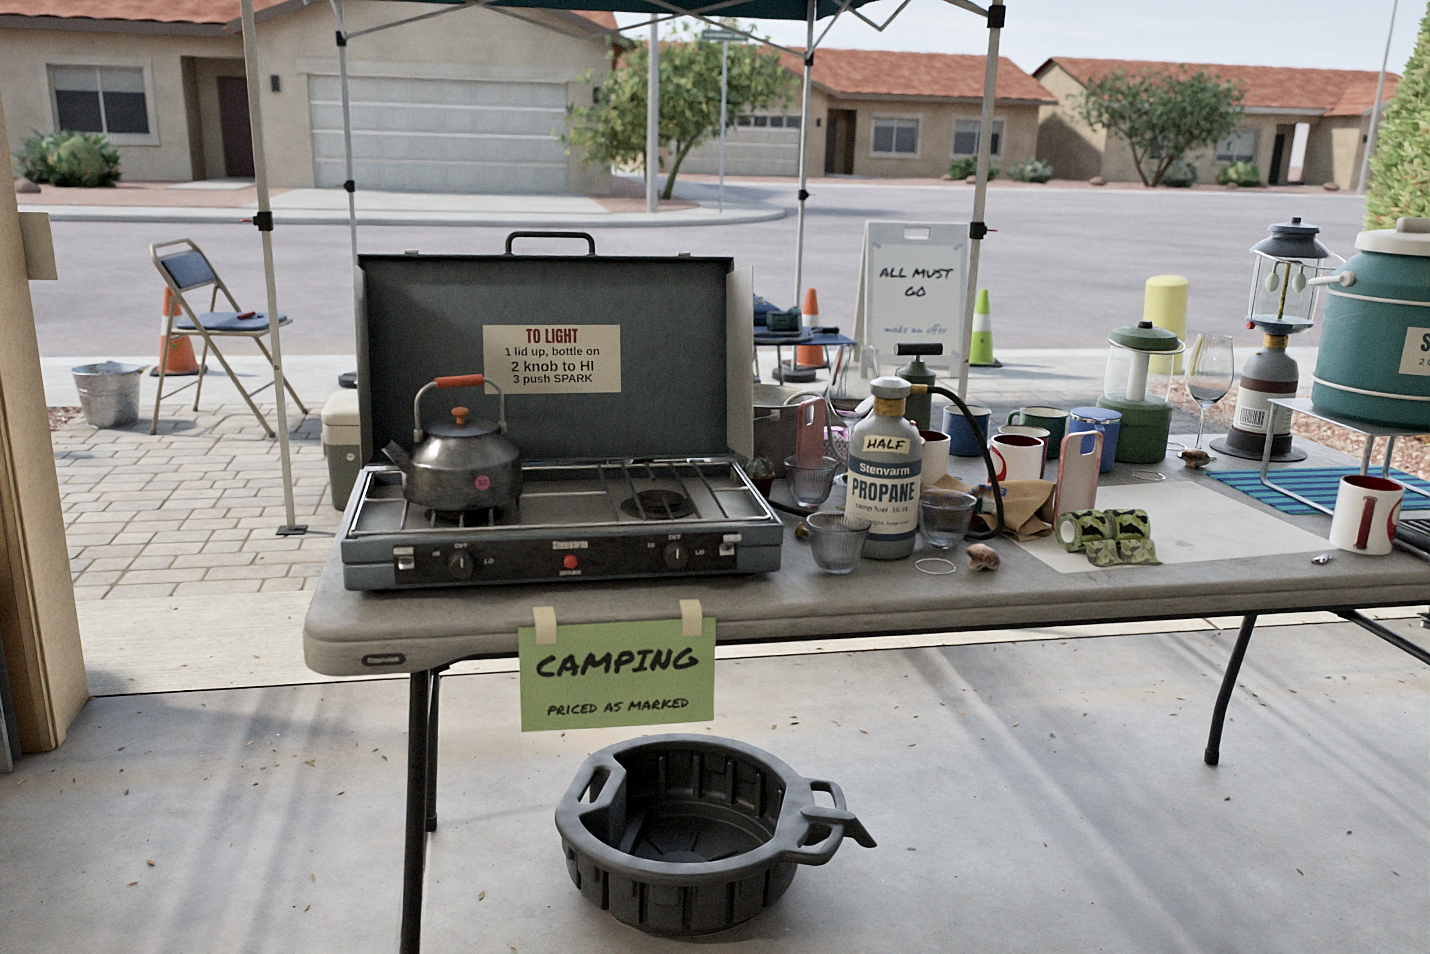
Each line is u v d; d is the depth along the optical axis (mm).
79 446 4678
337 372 6223
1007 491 1687
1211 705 2765
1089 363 7101
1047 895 2046
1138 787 2400
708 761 2236
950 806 2312
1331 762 2521
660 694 1388
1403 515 1814
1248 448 2141
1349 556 1622
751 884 1870
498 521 1495
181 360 6044
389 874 2052
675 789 2269
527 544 1388
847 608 1412
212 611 3135
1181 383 6559
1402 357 1704
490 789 2326
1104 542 1582
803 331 5252
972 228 3917
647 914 1891
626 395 1713
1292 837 2240
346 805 2257
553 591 1418
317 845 2129
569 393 1696
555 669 1355
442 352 1654
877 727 2616
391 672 1320
